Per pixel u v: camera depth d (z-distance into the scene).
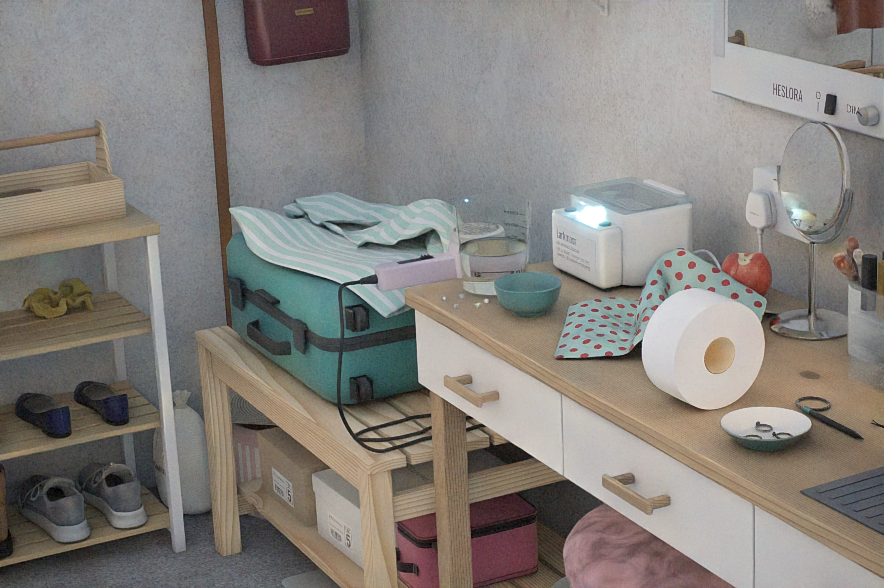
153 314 3.717
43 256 3.951
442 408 3.000
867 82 2.609
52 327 3.772
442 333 2.903
